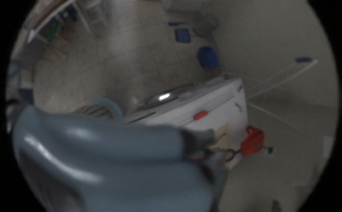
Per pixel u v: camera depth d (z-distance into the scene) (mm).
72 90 758
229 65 1262
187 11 1194
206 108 310
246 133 415
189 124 294
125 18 912
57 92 653
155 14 1038
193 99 309
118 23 891
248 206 136
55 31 290
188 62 1217
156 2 1022
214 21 904
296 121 308
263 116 679
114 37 901
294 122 323
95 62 852
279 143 322
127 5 887
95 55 842
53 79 605
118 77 961
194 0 893
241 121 387
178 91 481
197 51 1257
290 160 162
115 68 942
